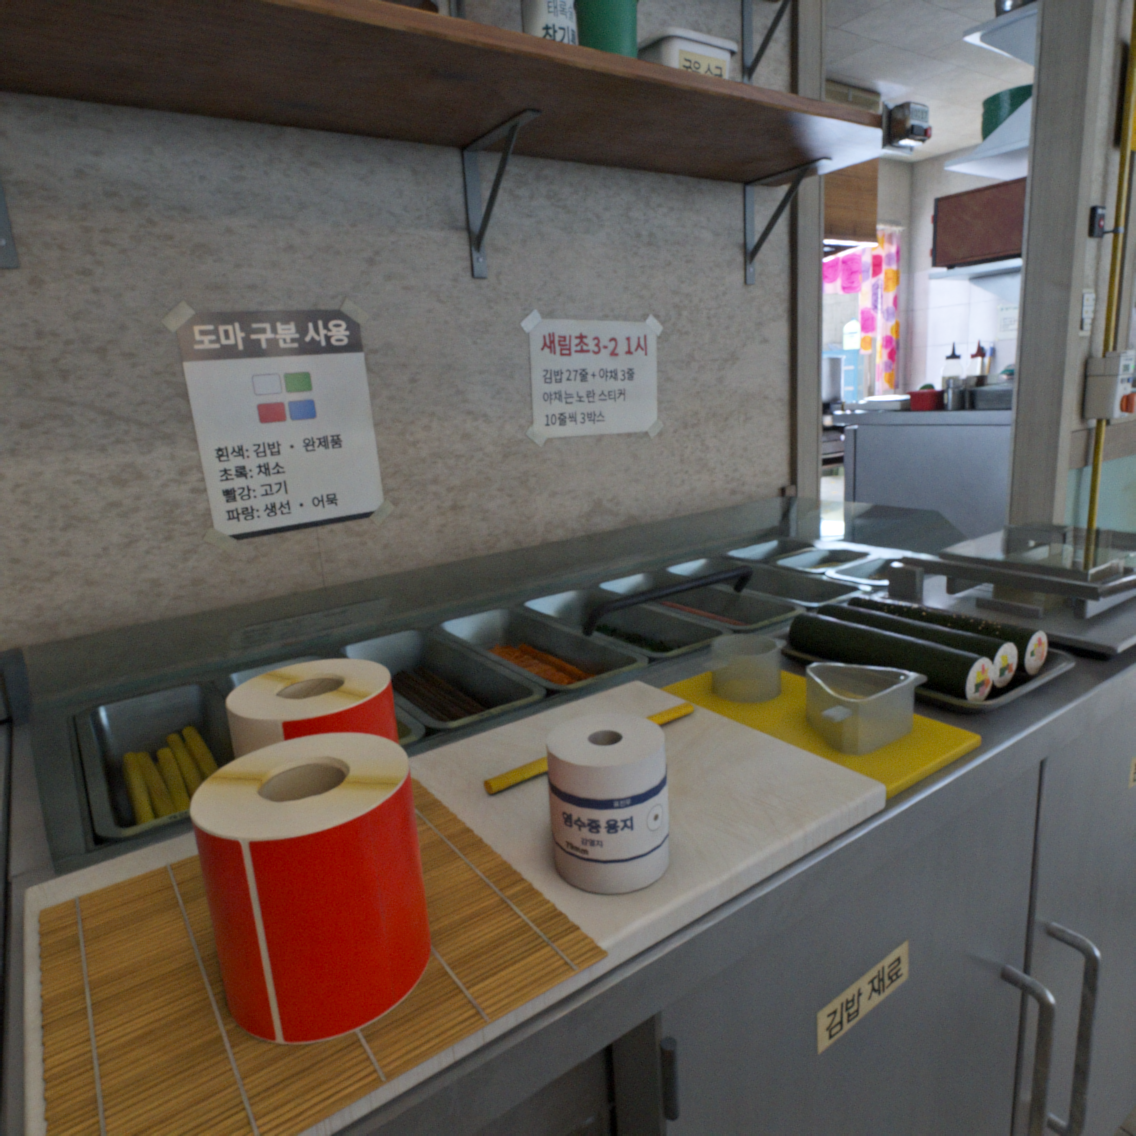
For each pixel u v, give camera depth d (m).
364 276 0.961
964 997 0.671
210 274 0.864
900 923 0.587
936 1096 0.669
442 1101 0.351
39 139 0.761
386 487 1.018
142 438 0.850
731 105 0.912
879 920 0.568
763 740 0.610
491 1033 0.367
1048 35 1.893
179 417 0.868
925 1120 0.663
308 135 0.900
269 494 0.934
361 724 0.464
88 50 0.667
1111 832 0.814
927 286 5.251
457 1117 0.357
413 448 1.032
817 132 1.038
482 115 0.889
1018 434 2.118
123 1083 0.333
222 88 0.766
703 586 0.841
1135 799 0.841
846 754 0.600
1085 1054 0.749
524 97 0.843
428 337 1.020
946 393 2.347
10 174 0.752
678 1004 0.452
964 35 2.057
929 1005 0.635
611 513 1.240
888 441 2.518
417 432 1.031
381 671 0.509
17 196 0.758
